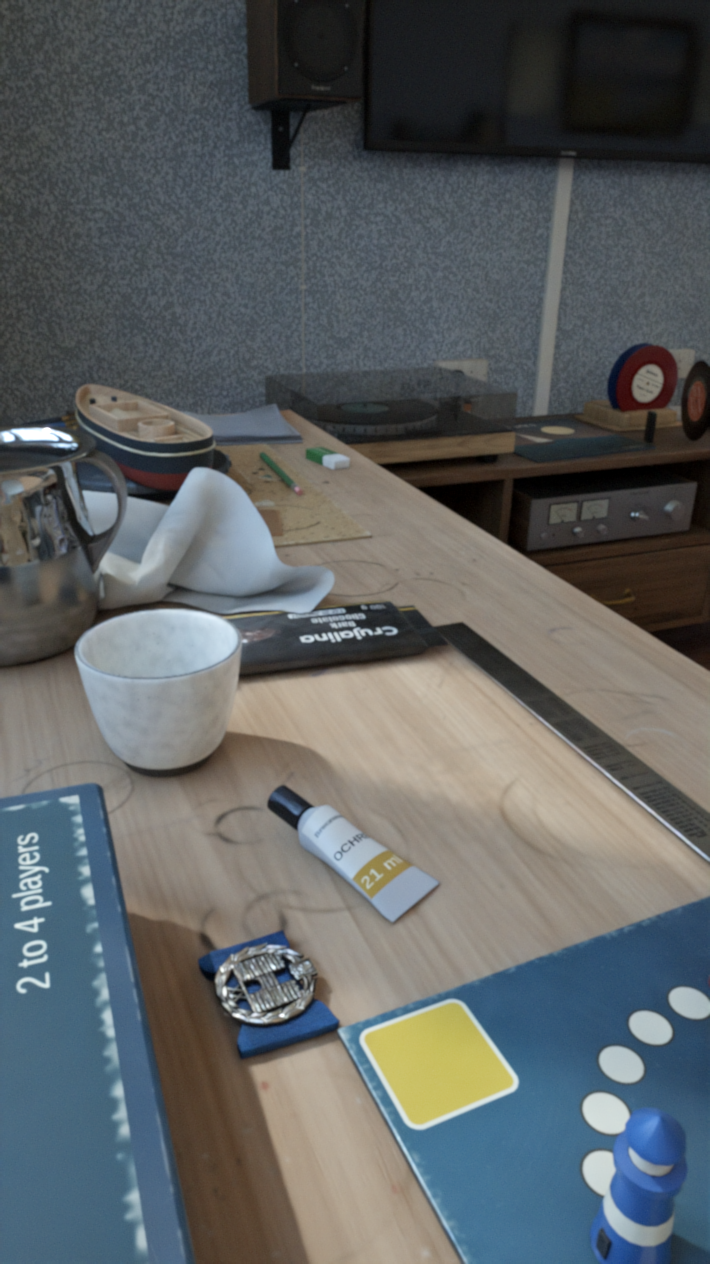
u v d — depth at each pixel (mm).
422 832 439
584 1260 258
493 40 1872
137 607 676
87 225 1803
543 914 390
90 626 619
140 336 1922
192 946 370
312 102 1678
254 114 1833
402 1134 292
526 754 503
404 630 614
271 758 495
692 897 401
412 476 1760
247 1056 320
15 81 1667
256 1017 329
